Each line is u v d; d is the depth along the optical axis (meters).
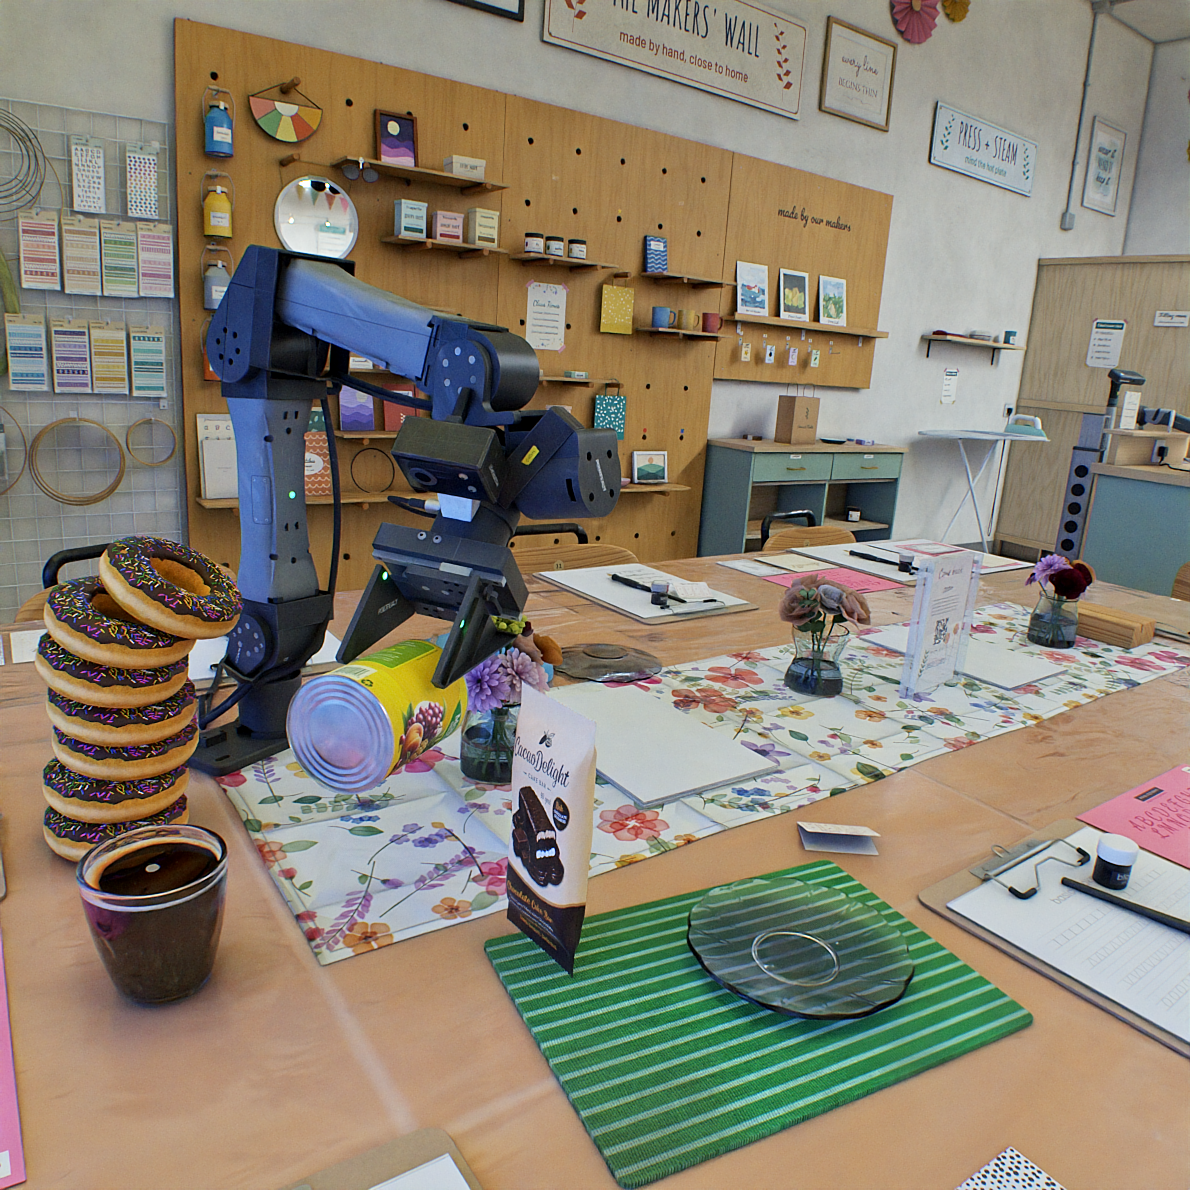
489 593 0.621
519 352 0.653
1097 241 6.219
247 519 0.805
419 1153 0.428
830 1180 0.431
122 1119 0.435
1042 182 5.670
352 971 0.560
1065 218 5.866
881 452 4.818
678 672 1.154
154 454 3.068
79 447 2.921
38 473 2.767
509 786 0.819
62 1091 0.448
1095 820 0.821
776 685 1.131
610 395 4.063
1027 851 0.743
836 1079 0.492
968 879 0.706
